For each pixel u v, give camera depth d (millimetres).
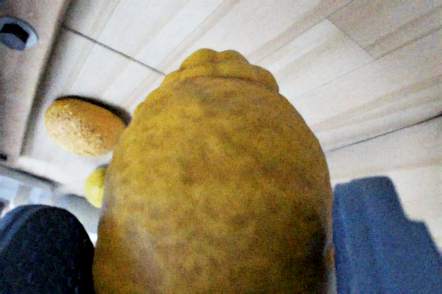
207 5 169
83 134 276
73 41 212
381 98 212
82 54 224
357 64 188
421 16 146
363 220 52
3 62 206
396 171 230
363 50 177
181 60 215
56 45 219
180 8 173
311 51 186
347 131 259
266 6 162
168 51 208
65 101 274
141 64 227
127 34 199
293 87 220
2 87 239
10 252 69
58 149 420
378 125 243
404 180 222
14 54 196
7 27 165
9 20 163
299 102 235
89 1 177
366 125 246
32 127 366
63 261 86
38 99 298
